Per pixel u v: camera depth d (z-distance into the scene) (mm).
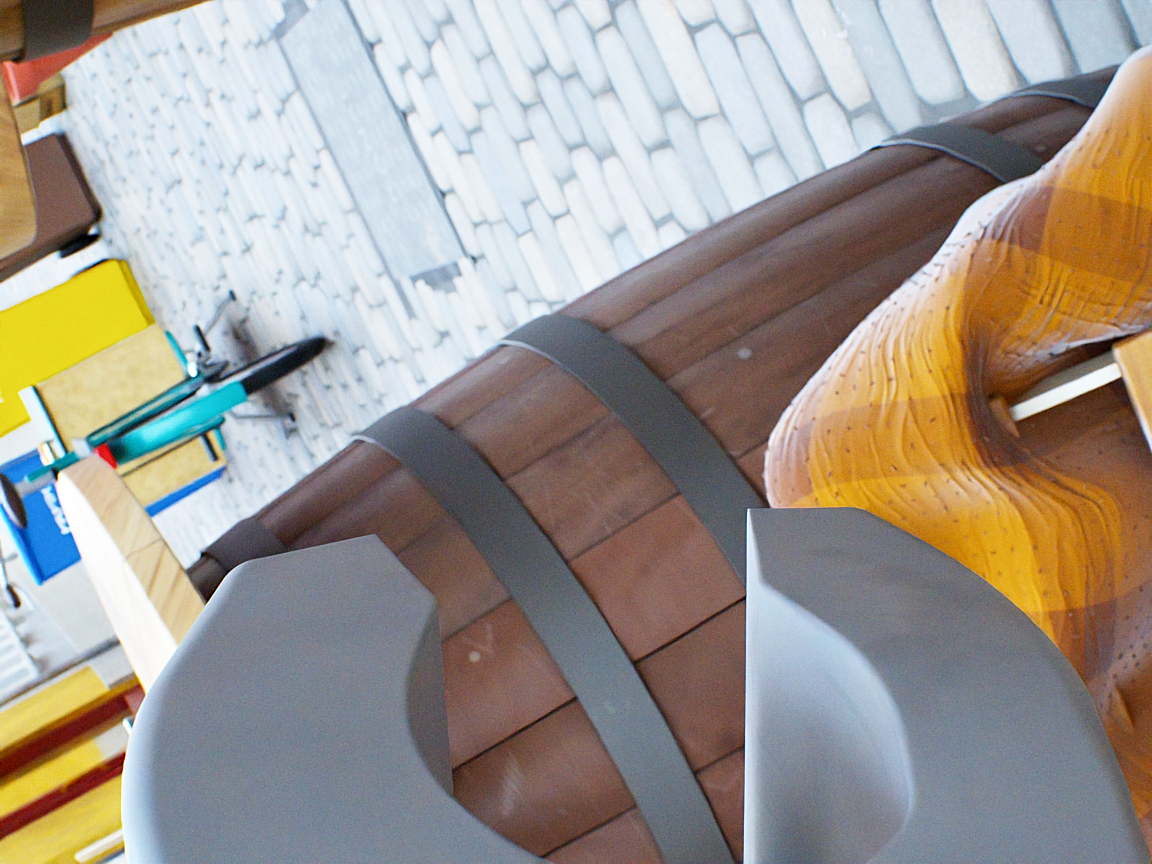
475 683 1349
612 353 1484
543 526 1394
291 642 187
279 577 205
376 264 4838
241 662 184
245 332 6788
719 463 1402
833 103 2518
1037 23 2032
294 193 5243
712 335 1475
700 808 1347
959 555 878
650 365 1468
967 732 164
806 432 882
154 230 7527
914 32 2255
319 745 166
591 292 1622
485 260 4086
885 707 170
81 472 1444
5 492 5663
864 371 877
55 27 1155
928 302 867
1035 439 873
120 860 10504
